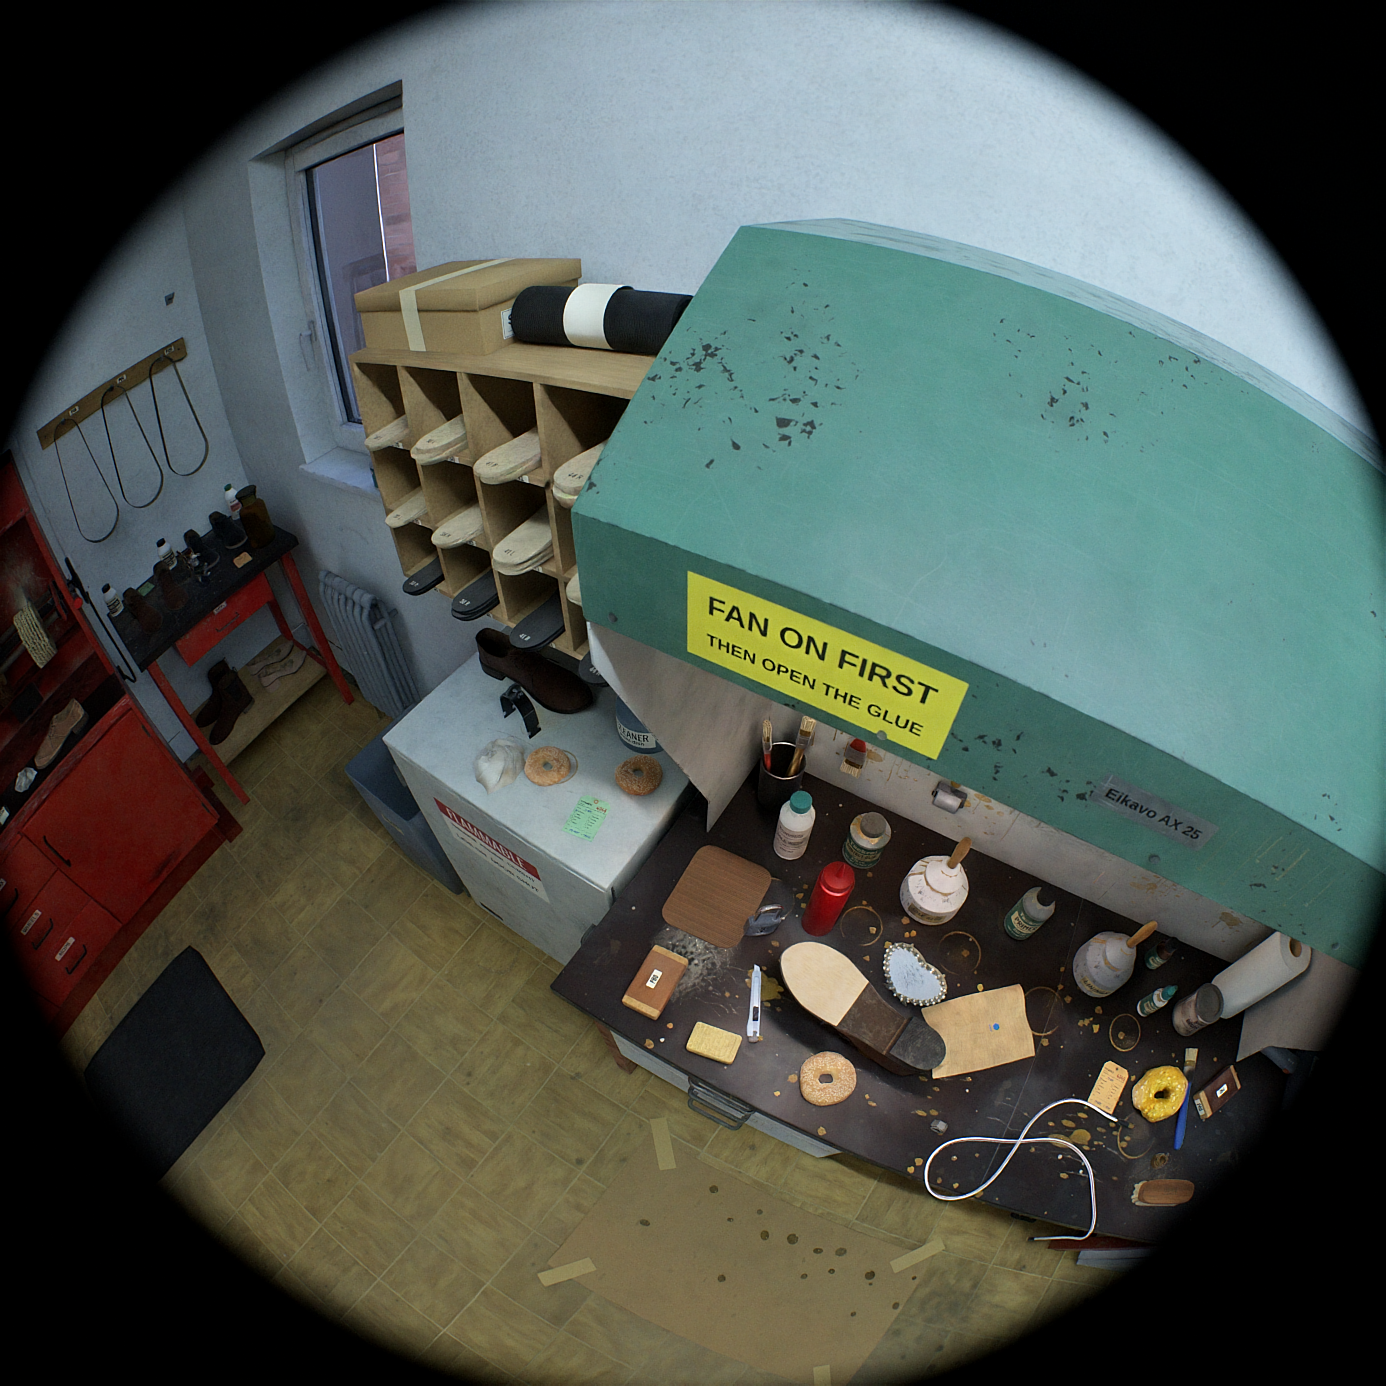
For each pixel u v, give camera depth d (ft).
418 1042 5.373
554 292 2.350
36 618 3.732
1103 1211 2.022
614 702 4.527
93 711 4.598
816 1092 2.688
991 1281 3.532
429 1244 3.887
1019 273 1.449
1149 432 1.136
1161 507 1.109
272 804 7.202
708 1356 3.255
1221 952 2.932
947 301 1.343
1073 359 1.219
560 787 4.036
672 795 4.010
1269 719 0.958
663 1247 4.092
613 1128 4.933
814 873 3.638
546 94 2.156
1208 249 1.319
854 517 1.327
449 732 4.321
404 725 4.355
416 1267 3.679
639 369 2.276
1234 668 1.006
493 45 1.983
